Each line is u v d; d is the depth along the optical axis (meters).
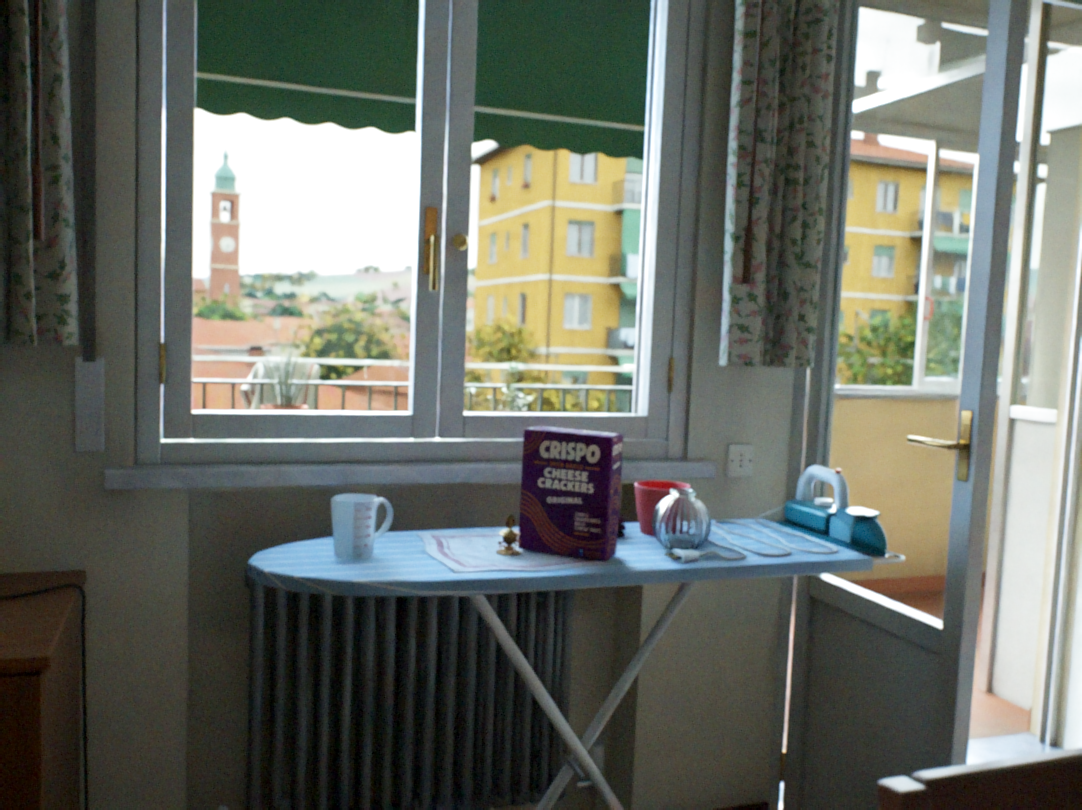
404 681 2.074
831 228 2.261
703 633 2.292
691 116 2.169
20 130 1.596
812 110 2.118
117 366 1.800
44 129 1.648
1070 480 2.925
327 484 1.904
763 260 2.089
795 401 2.335
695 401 2.227
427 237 1.985
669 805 2.304
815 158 2.123
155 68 1.786
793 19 2.063
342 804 2.044
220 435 1.886
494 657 2.134
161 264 1.821
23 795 1.352
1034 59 3.255
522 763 2.182
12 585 1.668
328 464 1.942
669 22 2.130
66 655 1.598
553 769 2.277
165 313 1.831
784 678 2.399
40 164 1.581
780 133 2.098
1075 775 0.908
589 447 1.587
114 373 1.799
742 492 2.293
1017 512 3.328
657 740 2.276
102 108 1.751
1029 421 3.284
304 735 2.004
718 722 2.330
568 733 1.690
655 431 2.212
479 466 2.010
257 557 1.536
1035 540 3.256
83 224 1.746
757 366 2.275
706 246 2.199
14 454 1.754
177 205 1.820
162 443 1.850
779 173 2.100
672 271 2.189
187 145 1.817
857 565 1.699
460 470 1.995
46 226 1.669
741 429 2.276
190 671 2.031
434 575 1.469
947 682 1.901
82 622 1.674
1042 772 0.894
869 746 2.144
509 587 1.477
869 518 1.813
